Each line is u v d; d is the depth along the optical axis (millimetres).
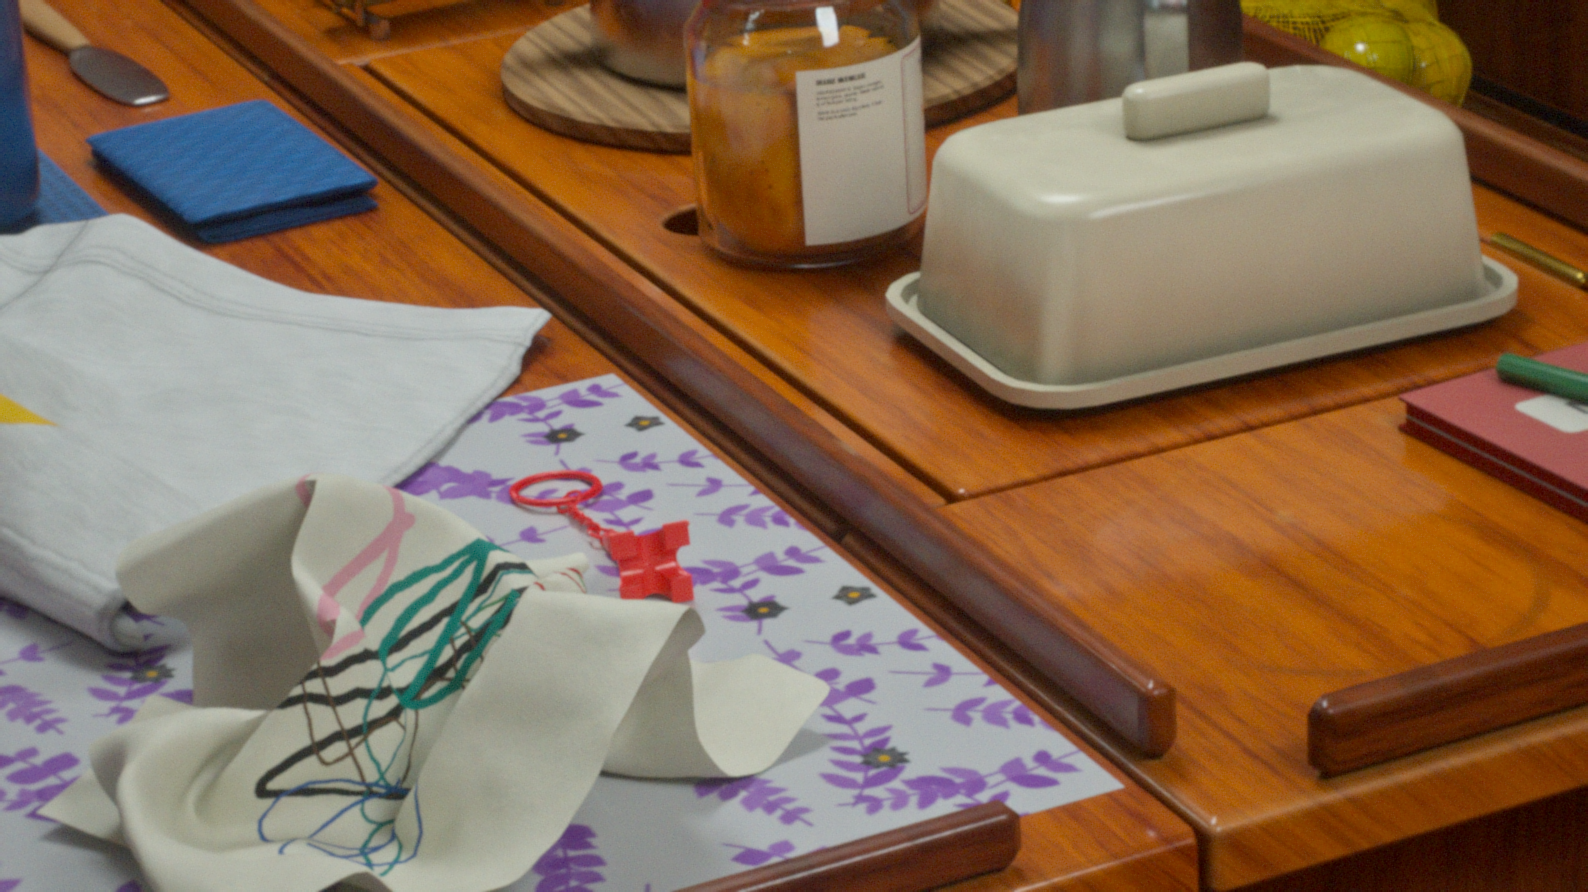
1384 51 2572
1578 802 927
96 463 971
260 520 873
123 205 1267
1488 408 1011
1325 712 838
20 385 1072
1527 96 3077
